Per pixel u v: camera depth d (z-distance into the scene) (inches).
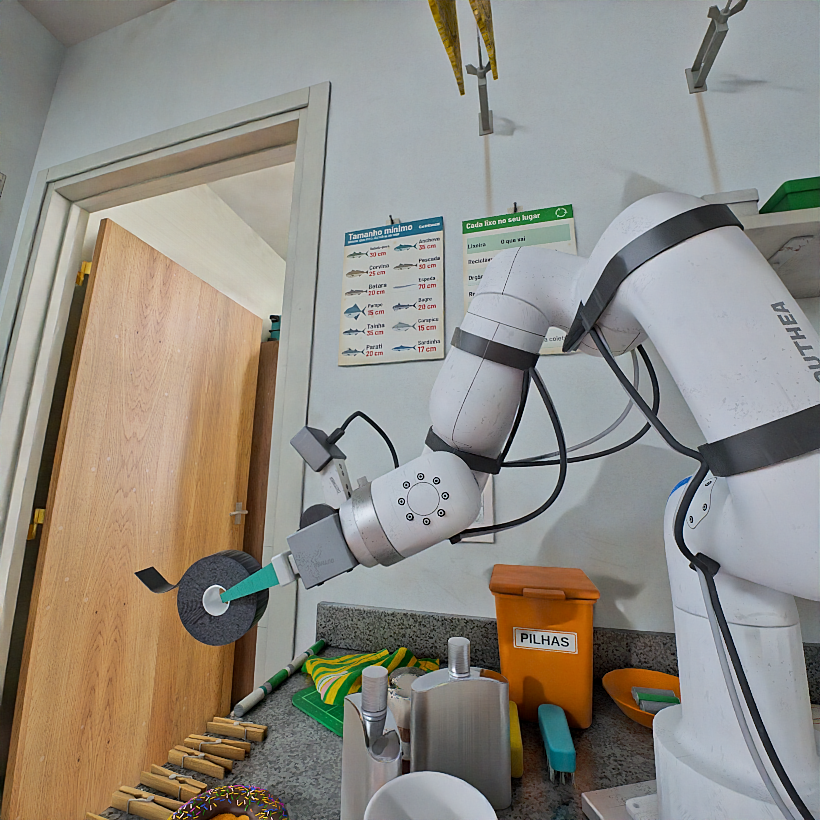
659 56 29.06
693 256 8.72
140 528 55.15
